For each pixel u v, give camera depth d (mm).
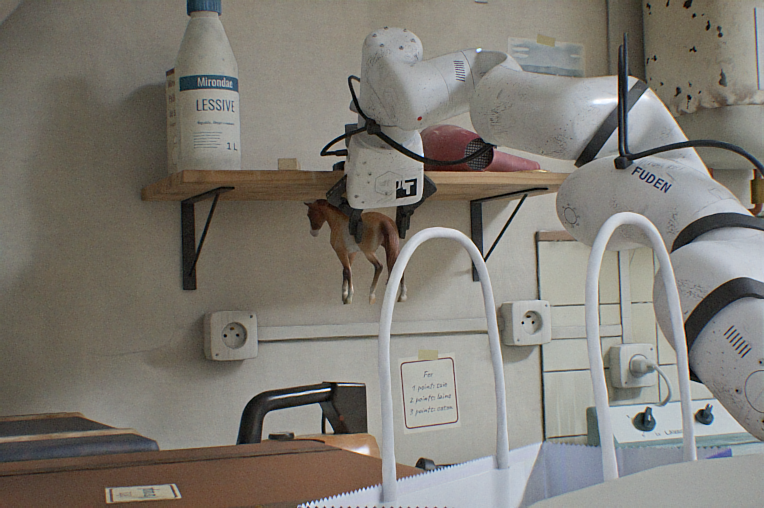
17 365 1817
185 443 1904
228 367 1935
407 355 2049
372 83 1567
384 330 432
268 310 1964
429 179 1733
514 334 2081
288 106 1995
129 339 1880
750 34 2015
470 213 2106
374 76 1556
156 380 1892
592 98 1304
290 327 1965
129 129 1897
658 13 2152
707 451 504
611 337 2190
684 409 458
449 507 470
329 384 1834
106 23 1892
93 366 1858
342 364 2006
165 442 1892
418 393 2052
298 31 2008
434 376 2064
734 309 1034
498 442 504
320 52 2020
